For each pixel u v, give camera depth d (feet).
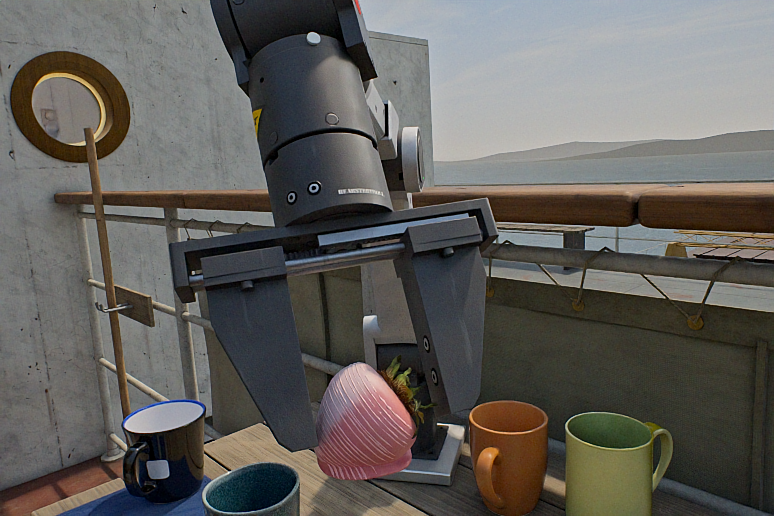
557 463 2.360
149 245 8.308
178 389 8.782
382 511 2.099
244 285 0.786
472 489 2.207
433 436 2.434
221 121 8.914
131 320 8.218
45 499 7.019
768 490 2.087
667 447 1.950
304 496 2.223
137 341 8.300
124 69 7.886
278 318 0.798
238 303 0.796
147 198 5.097
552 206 2.179
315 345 4.063
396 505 2.131
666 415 2.305
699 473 2.263
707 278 2.005
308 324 4.096
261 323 0.792
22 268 7.246
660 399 2.305
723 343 2.102
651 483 1.823
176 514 2.146
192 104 8.578
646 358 2.309
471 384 0.819
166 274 8.513
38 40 7.169
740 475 2.149
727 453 2.165
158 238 8.389
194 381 5.568
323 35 0.916
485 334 2.909
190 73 8.520
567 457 1.894
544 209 2.206
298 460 2.500
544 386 2.719
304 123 0.853
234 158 9.113
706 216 1.793
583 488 1.826
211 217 8.927
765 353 1.976
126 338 8.191
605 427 2.008
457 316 0.850
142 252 8.248
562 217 2.158
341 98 0.882
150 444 2.133
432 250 0.860
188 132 8.570
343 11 0.936
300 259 0.851
